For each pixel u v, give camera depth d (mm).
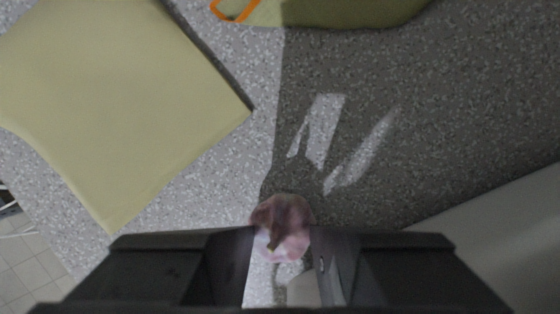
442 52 154
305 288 145
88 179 170
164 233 53
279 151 169
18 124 160
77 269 191
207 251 52
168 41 146
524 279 105
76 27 143
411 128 164
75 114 162
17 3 156
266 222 140
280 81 160
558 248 103
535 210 117
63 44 147
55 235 186
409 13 141
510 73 156
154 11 143
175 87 157
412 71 157
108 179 169
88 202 173
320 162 170
